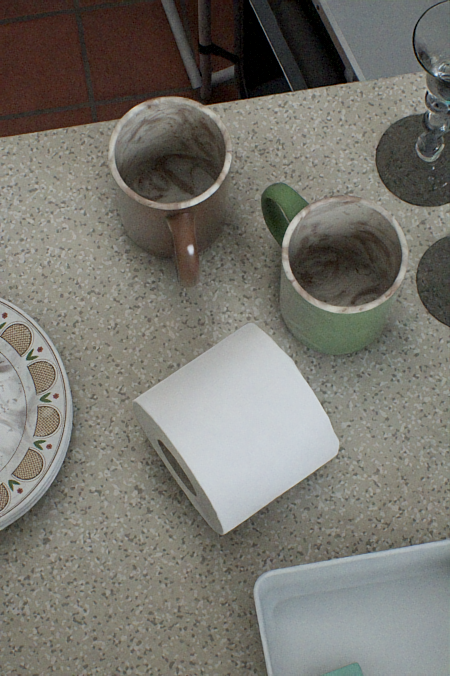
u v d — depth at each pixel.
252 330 0.979
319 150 1.113
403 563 0.999
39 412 1.021
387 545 1.021
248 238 1.091
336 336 1.018
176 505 1.029
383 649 0.995
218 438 0.942
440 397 1.053
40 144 1.115
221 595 1.010
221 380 0.956
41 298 1.077
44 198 1.101
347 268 1.075
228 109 1.124
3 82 2.138
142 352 1.064
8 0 2.180
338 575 0.999
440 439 1.044
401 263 0.983
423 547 0.970
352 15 1.475
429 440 1.044
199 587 1.012
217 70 2.144
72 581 1.013
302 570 0.968
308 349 1.065
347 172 1.108
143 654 0.998
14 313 1.038
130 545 1.021
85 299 1.076
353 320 0.987
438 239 1.091
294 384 0.953
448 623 1.000
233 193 1.102
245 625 1.004
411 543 1.021
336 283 1.072
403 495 1.031
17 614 1.006
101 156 1.112
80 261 1.086
